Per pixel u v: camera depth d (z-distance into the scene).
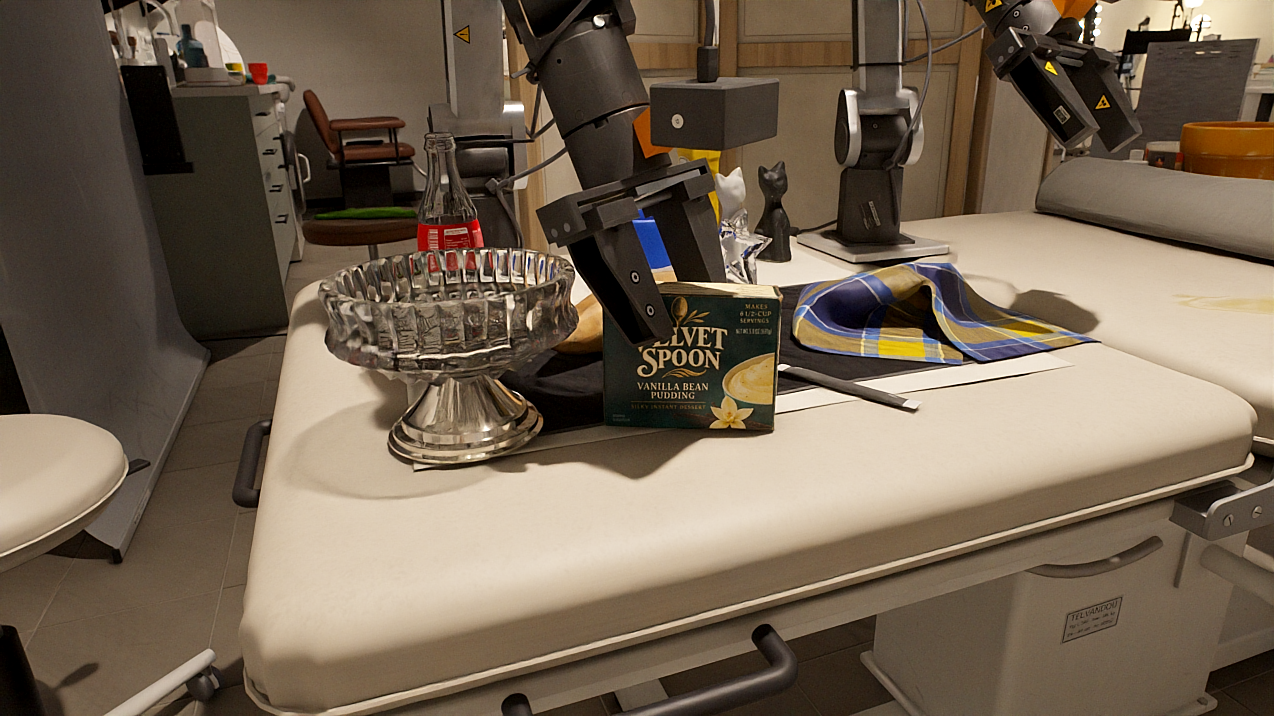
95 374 1.846
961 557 0.503
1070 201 1.160
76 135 1.970
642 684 1.177
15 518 0.799
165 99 2.535
